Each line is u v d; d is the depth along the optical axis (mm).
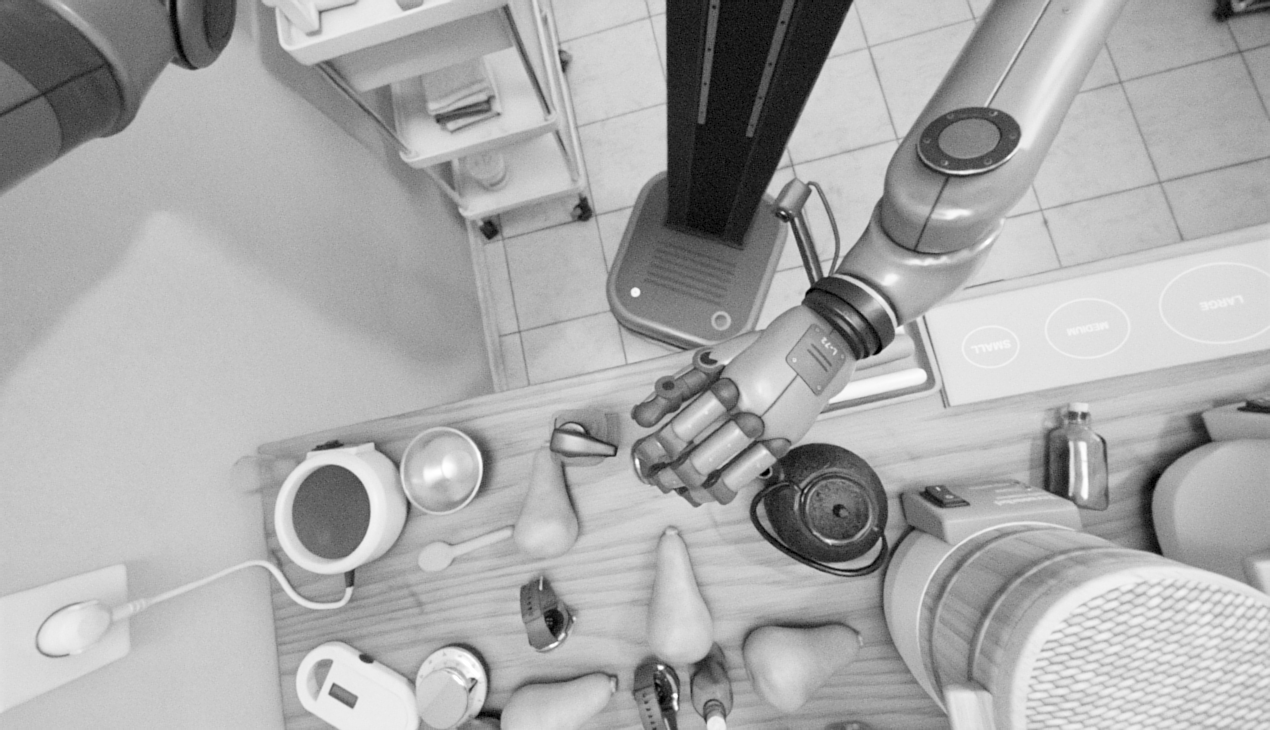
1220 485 362
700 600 430
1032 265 1266
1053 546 318
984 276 1278
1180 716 245
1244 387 430
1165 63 1283
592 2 1520
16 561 337
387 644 500
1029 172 220
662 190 1156
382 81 798
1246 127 1240
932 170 221
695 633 406
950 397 453
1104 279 448
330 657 492
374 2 691
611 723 464
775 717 447
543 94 884
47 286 389
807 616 453
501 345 1425
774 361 269
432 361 1023
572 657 476
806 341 278
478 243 1454
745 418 261
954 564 359
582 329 1400
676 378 280
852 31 1402
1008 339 453
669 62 608
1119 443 437
